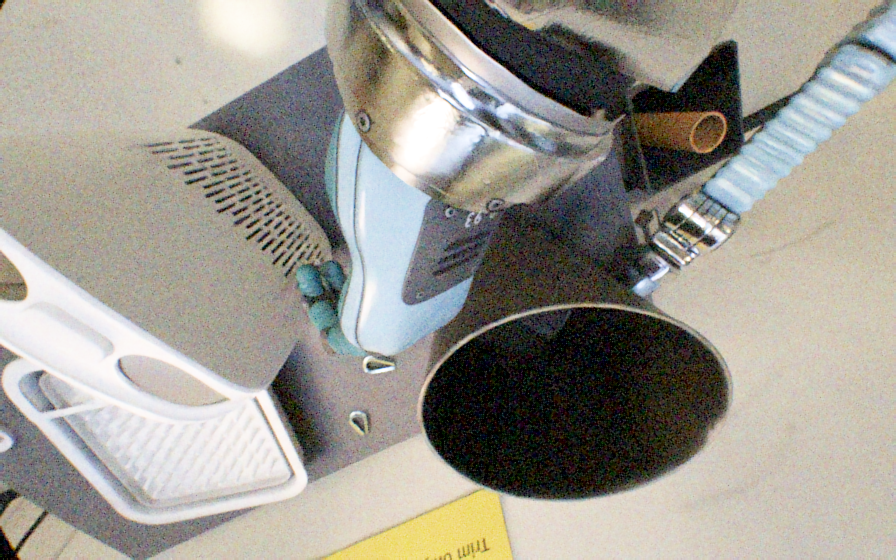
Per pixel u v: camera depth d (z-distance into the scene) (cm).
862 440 41.0
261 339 26.0
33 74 95.4
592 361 42.2
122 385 20.3
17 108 98.1
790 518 38.5
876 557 33.2
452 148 5.5
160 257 22.2
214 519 69.4
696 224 41.5
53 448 57.3
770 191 86.2
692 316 66.3
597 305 22.0
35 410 45.3
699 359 28.6
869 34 33.8
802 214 75.0
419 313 11.2
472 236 9.7
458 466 27.5
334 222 47.4
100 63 96.3
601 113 6.9
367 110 5.6
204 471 58.4
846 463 40.1
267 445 57.7
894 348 47.2
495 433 34.3
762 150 38.8
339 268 17.7
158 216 24.0
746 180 39.5
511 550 48.0
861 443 40.9
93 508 64.0
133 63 97.2
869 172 76.3
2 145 19.1
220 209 30.8
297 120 41.7
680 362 31.6
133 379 20.9
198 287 23.4
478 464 29.6
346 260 49.9
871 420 42.2
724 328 61.1
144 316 19.1
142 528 67.8
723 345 58.6
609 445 34.6
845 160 83.1
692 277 74.5
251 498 58.3
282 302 30.6
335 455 66.0
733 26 112.4
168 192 26.2
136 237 21.6
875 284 55.5
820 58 120.1
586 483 31.9
